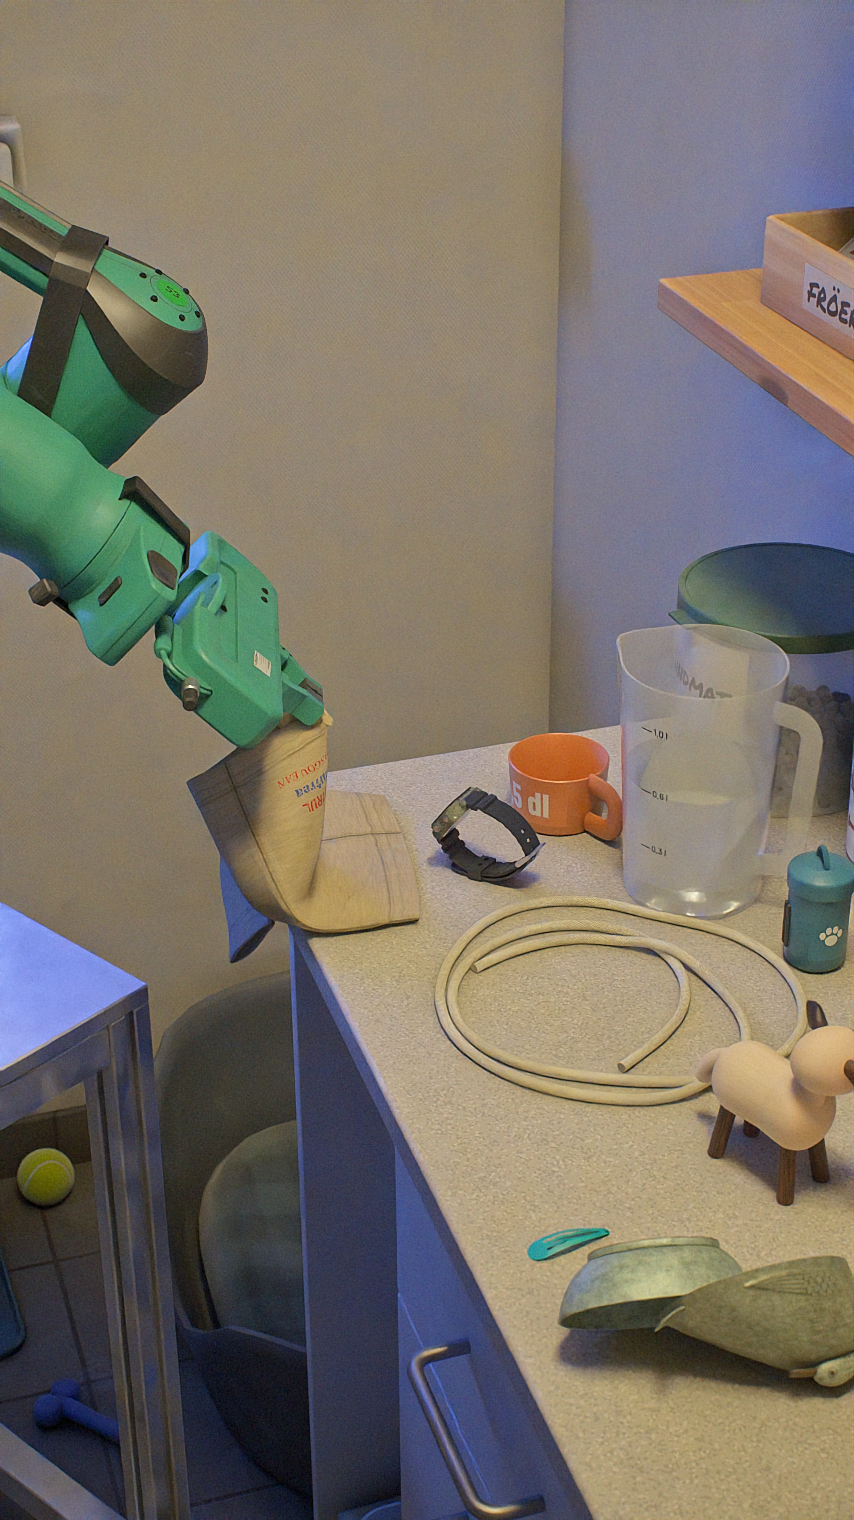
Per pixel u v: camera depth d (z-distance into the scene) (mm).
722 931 1525
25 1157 2649
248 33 2166
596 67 2197
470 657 2571
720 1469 1118
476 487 2472
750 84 1884
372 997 1469
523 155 2310
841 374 1414
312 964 1528
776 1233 1269
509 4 2232
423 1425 1506
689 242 2052
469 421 2432
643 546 2274
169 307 1442
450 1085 1388
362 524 2449
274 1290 2408
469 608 2540
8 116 2120
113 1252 1819
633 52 2105
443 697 2585
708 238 2011
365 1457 2067
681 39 2000
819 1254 1254
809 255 1462
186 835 2564
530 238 2355
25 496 1399
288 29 2176
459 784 1711
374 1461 2073
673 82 2031
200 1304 2487
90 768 2485
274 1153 2601
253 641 1484
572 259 2338
